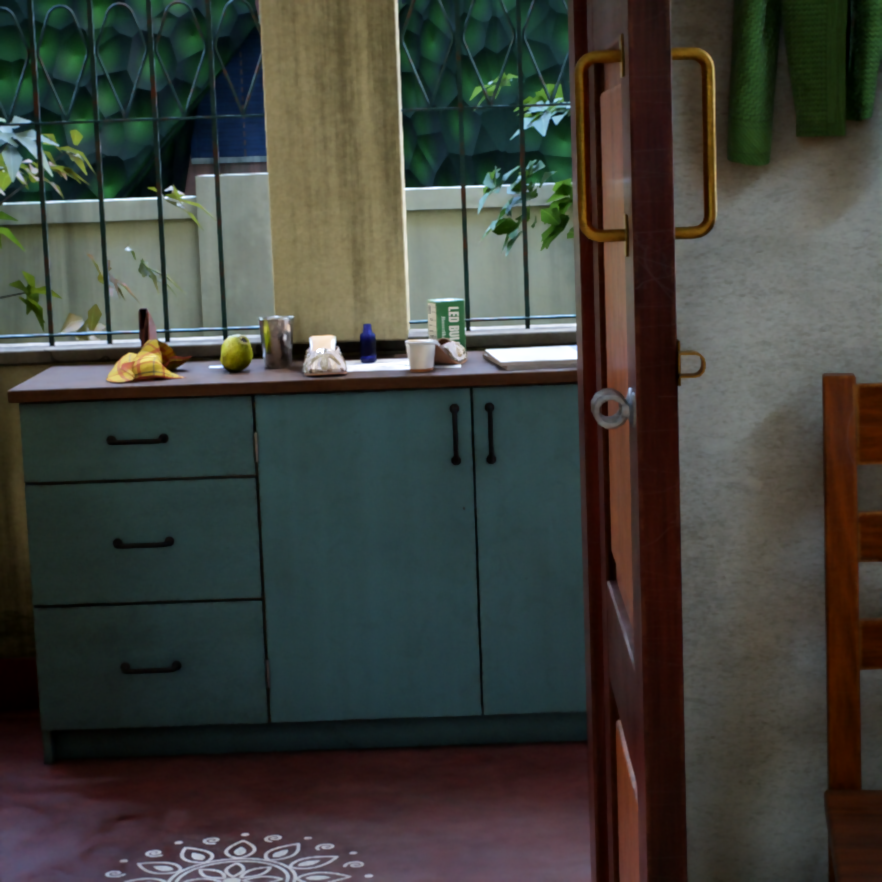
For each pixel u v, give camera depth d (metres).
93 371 4.075
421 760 3.861
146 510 3.833
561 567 3.851
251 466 3.821
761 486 2.294
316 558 3.847
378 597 3.858
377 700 3.888
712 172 1.687
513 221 5.274
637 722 1.772
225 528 3.838
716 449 2.288
